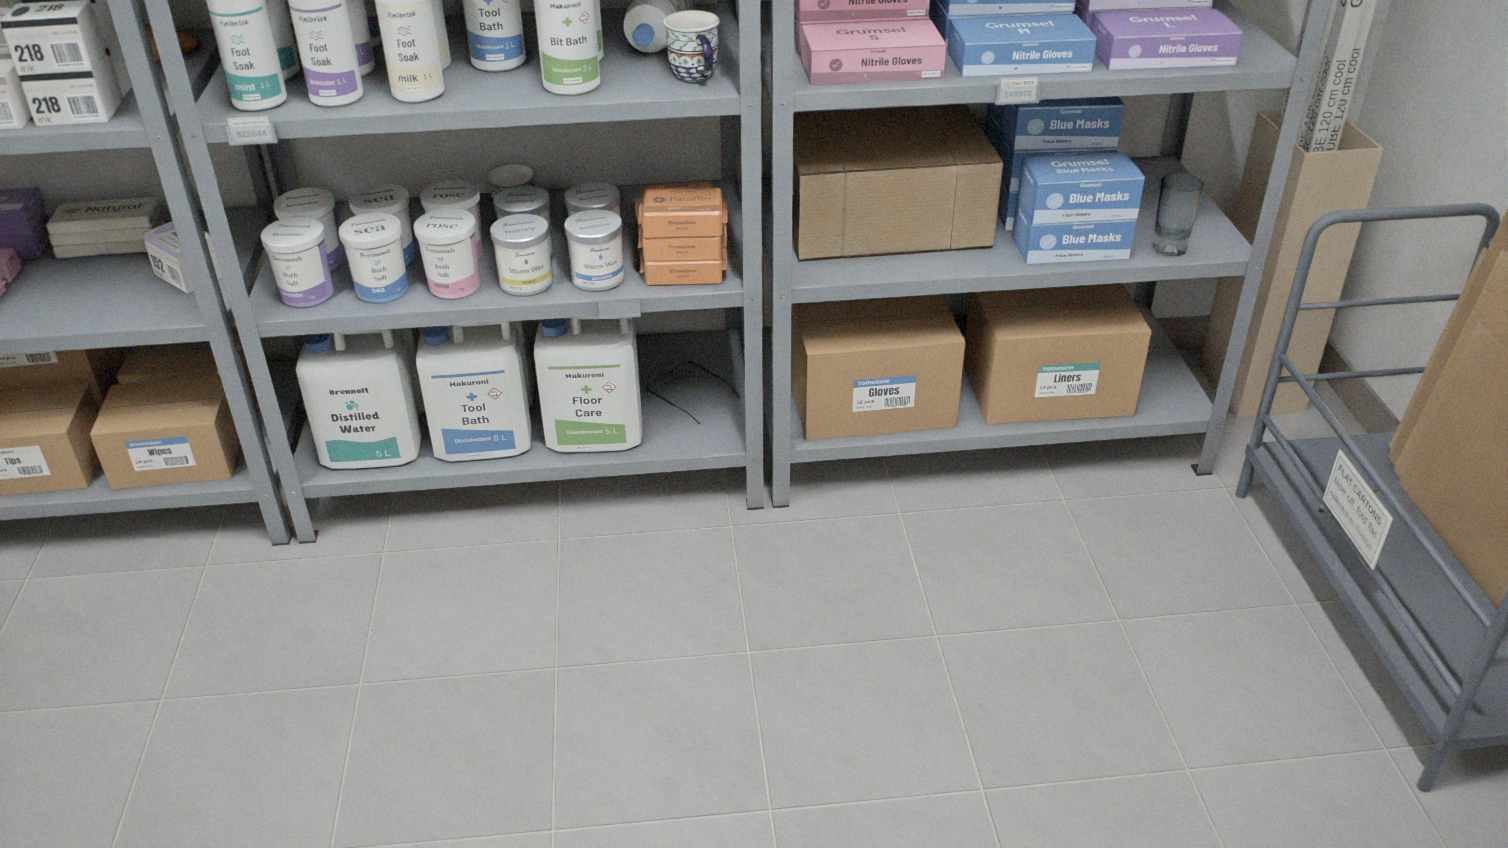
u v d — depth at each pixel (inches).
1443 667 76.50
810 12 84.74
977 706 85.03
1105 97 91.79
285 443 92.78
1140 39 83.01
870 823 77.80
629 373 94.32
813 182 88.92
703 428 100.49
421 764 81.58
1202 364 115.58
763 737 83.13
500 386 93.64
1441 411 90.66
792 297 90.21
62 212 93.92
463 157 100.70
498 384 93.51
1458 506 88.70
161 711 85.15
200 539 98.84
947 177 89.98
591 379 93.93
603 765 81.43
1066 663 87.98
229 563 96.67
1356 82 104.96
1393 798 78.76
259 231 97.17
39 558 97.22
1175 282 114.71
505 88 82.43
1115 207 90.04
